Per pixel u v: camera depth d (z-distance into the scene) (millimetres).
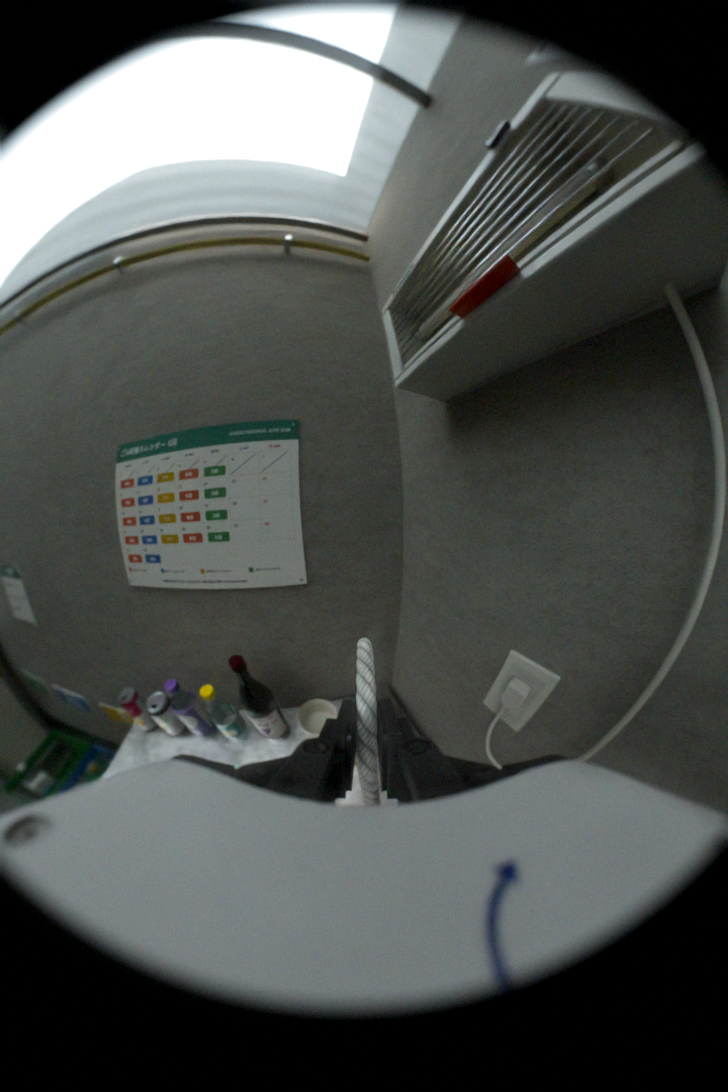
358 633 363
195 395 233
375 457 352
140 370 171
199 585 255
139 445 197
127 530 196
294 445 302
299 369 294
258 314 246
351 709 55
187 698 190
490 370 128
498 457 165
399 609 392
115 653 154
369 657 89
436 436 263
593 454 65
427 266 90
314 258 255
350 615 354
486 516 190
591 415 59
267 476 291
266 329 259
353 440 336
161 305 145
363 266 307
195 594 254
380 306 325
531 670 94
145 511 213
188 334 199
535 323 53
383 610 379
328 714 298
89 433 135
